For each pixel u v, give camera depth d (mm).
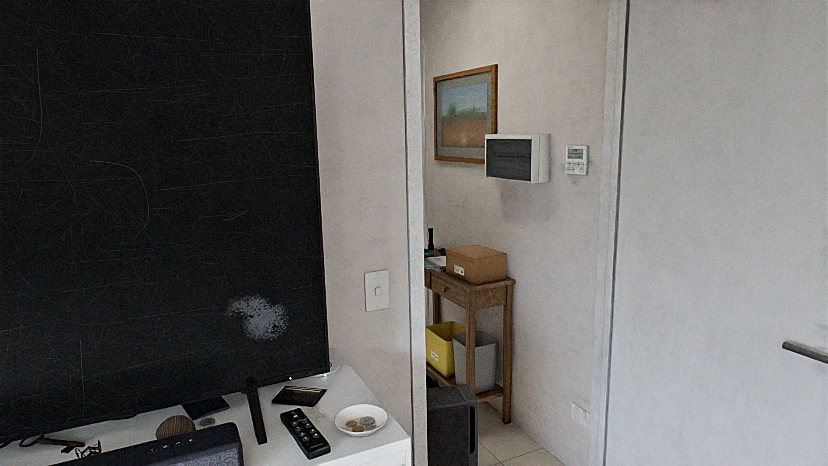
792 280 1360
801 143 1309
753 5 1385
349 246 1479
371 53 1417
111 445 1034
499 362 2903
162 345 1028
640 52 1732
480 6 2726
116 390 1006
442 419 2100
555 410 2503
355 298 1513
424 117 3402
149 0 927
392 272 1551
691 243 1624
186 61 967
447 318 3409
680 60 1599
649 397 1836
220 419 1120
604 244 2021
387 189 1501
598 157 2098
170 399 1051
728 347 1543
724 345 1554
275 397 1197
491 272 2643
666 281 1724
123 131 942
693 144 1585
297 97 1064
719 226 1533
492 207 2813
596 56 2055
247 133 1033
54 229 921
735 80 1448
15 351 925
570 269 2311
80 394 980
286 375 1149
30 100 877
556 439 2519
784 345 1330
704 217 1575
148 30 934
